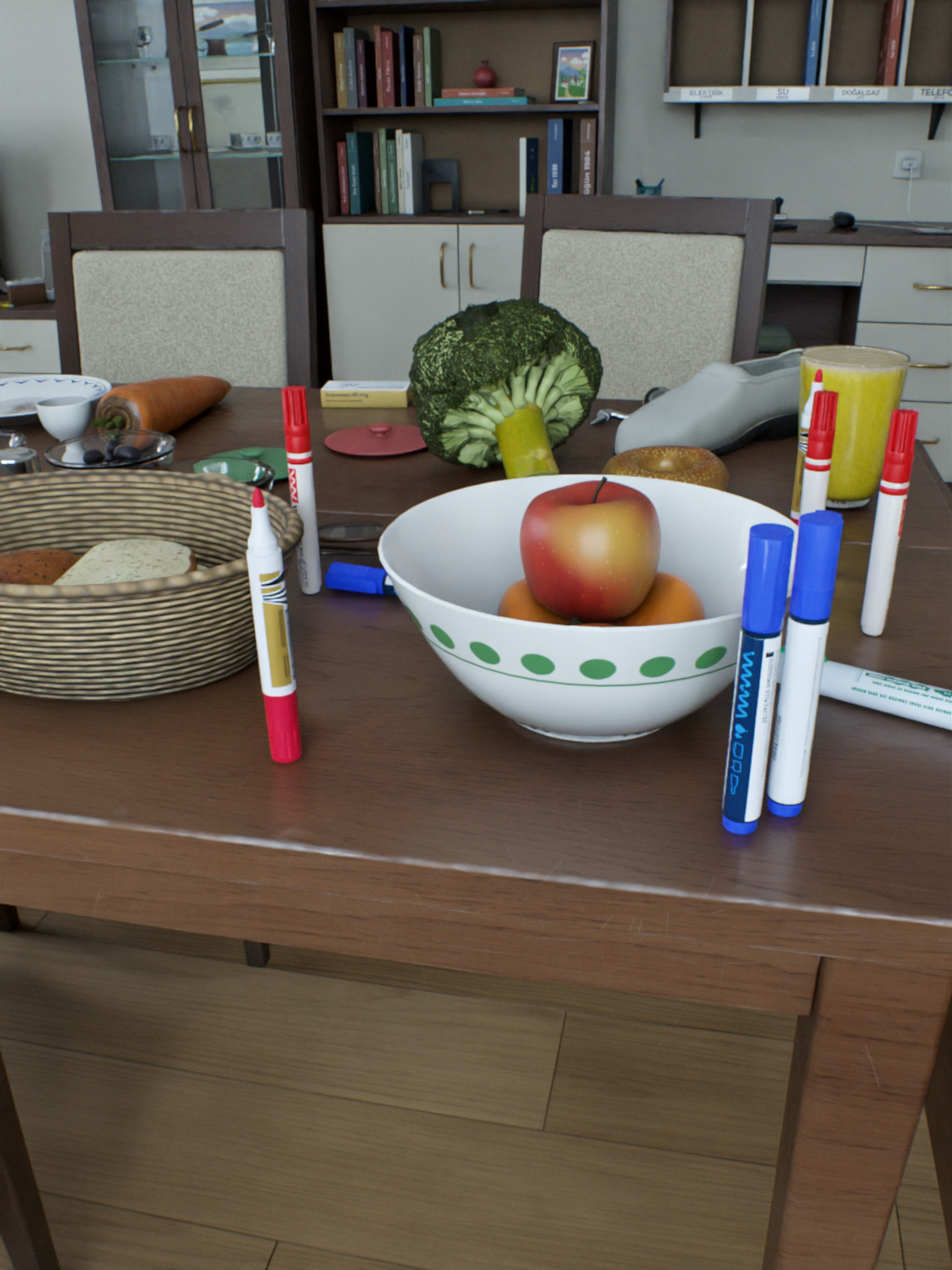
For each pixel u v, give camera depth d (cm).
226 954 150.6
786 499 88.9
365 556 78.3
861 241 298.7
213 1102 127.4
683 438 96.9
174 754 54.0
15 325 366.3
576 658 46.7
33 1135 123.0
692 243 161.5
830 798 49.8
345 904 55.2
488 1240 111.0
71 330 157.5
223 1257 109.4
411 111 327.7
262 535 48.2
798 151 339.6
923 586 72.2
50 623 54.8
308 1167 119.2
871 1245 57.2
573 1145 121.5
